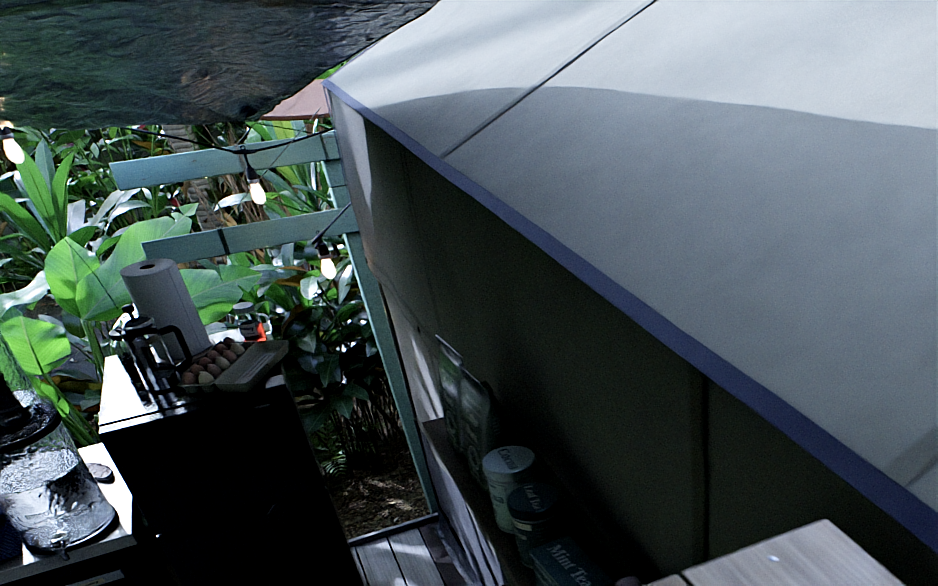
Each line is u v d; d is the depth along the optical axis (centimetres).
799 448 69.8
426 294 206.8
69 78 185.6
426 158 154.1
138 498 213.6
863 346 71.6
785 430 68.9
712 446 86.6
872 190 86.1
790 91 108.5
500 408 152.3
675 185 104.8
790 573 56.9
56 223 344.4
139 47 159.1
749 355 77.5
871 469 62.6
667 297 89.6
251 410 216.5
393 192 203.1
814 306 78.1
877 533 63.9
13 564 204.6
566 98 141.5
